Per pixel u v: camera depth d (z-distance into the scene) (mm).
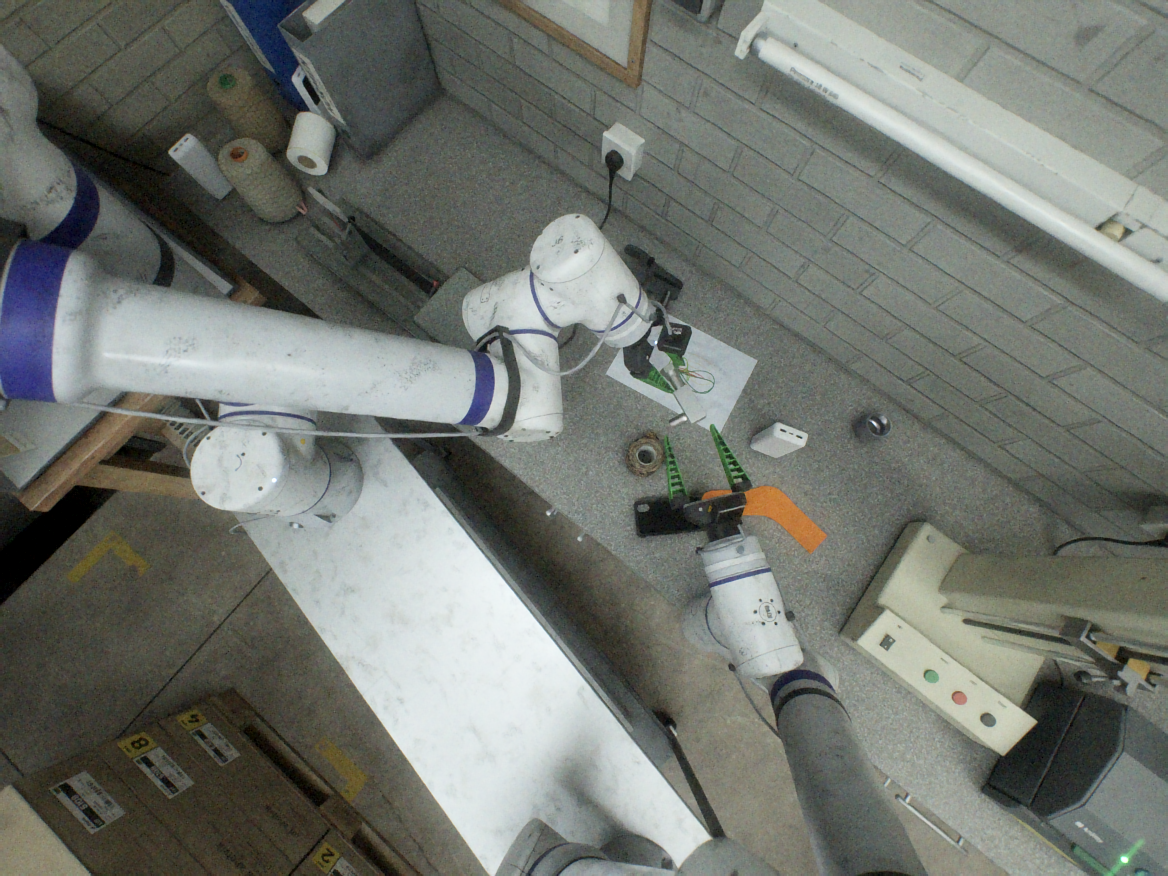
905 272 869
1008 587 856
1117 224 578
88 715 1802
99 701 1813
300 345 487
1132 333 706
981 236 735
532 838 771
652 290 1210
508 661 1036
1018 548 1088
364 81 1154
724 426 1146
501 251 1247
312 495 966
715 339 1196
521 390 652
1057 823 848
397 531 1096
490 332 695
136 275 545
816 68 624
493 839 962
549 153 1276
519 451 1129
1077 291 709
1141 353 720
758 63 746
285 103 1346
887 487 1116
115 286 412
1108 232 579
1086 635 713
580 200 1283
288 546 1086
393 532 1095
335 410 542
